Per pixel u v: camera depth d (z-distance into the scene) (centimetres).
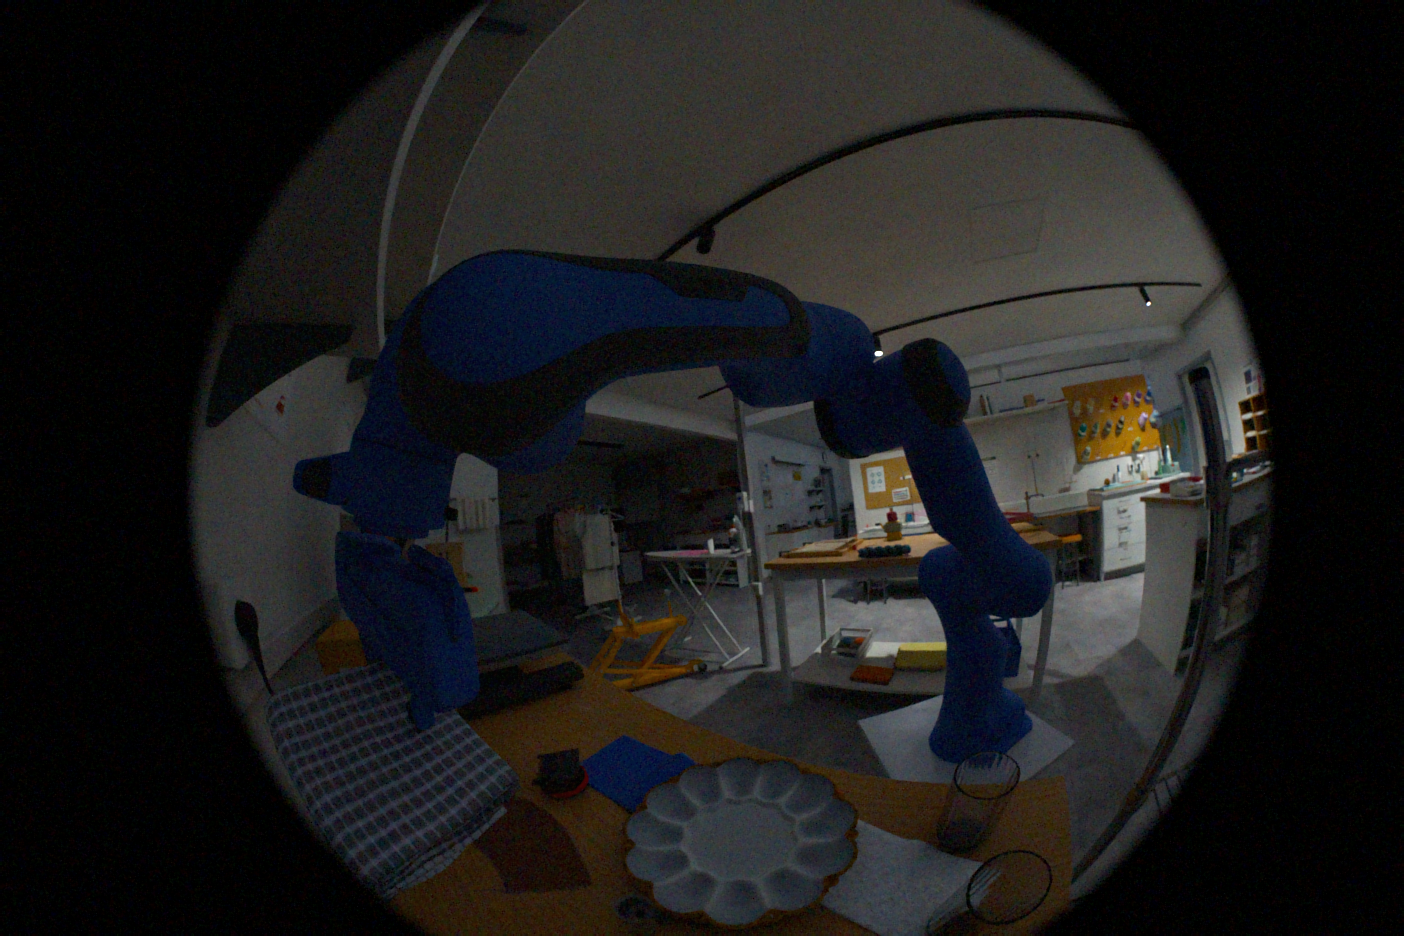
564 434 16.4
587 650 258.8
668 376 303.6
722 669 214.5
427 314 7.2
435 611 11.4
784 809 23.3
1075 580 186.7
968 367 280.9
